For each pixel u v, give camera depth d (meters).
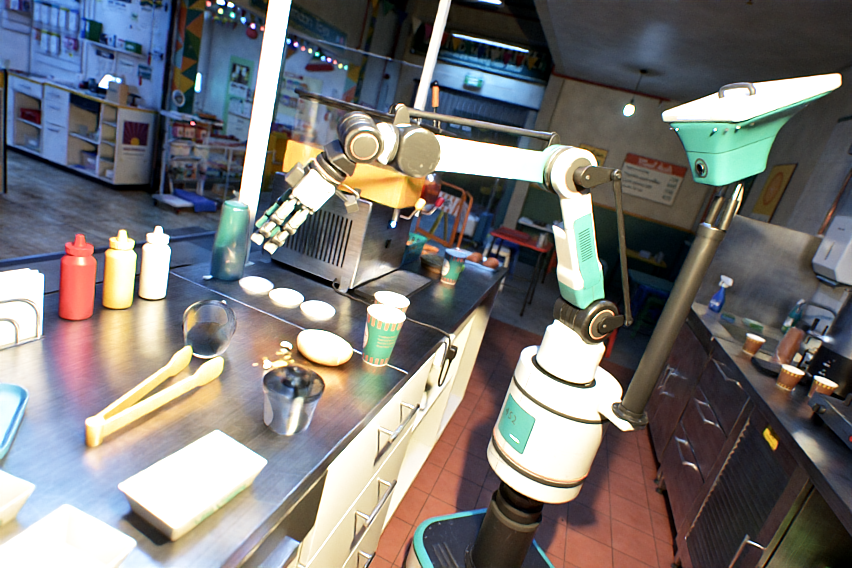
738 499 1.646
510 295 5.373
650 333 5.419
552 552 1.922
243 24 8.978
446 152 0.928
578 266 1.135
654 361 1.107
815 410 1.570
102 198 4.774
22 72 5.550
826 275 2.600
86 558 0.520
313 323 1.228
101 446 0.671
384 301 1.240
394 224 1.649
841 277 2.478
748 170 0.952
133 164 5.228
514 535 1.400
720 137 0.906
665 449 2.525
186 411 0.786
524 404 1.272
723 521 1.685
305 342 1.038
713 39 3.713
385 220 1.566
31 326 0.851
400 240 1.770
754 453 1.639
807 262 2.824
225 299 1.224
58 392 0.749
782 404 1.651
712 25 3.444
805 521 1.335
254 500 0.653
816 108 3.802
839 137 3.239
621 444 2.884
